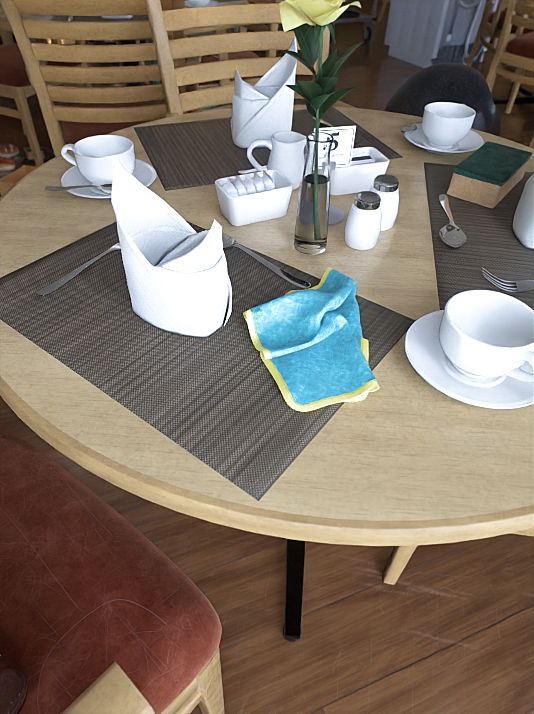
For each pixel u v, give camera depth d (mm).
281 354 519
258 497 414
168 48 1178
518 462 446
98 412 477
